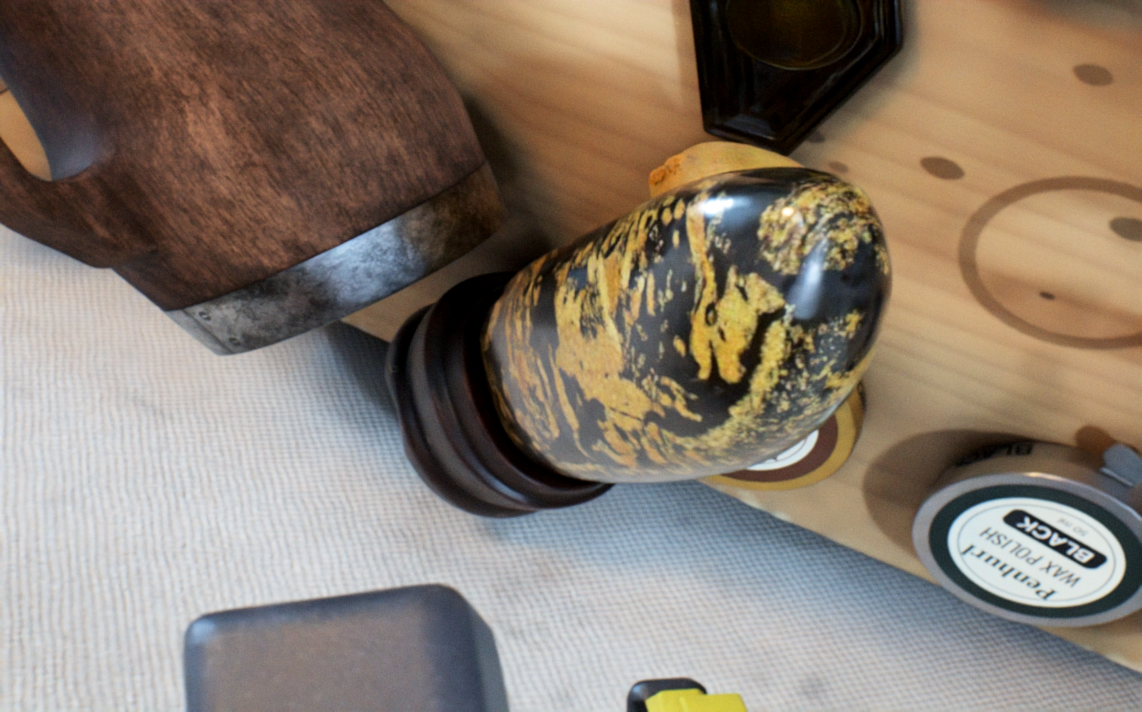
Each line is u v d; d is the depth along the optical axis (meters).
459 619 0.108
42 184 0.369
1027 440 0.430
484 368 0.428
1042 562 0.417
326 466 0.498
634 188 0.460
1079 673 0.466
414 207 0.395
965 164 0.402
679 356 0.329
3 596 0.411
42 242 0.383
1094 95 0.376
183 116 0.378
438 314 0.450
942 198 0.410
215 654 0.107
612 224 0.365
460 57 0.471
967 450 0.442
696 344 0.325
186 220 0.380
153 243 0.383
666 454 0.348
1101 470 0.408
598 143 0.460
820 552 0.504
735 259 0.318
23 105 0.411
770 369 0.318
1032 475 0.407
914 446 0.451
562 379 0.371
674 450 0.344
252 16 0.389
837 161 0.422
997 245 0.408
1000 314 0.417
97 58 0.384
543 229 0.485
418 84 0.409
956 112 0.397
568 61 0.452
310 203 0.381
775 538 0.507
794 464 0.446
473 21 0.463
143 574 0.432
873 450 0.459
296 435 0.510
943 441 0.445
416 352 0.451
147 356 0.536
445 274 0.516
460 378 0.431
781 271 0.311
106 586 0.424
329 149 0.382
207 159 0.375
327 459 0.501
